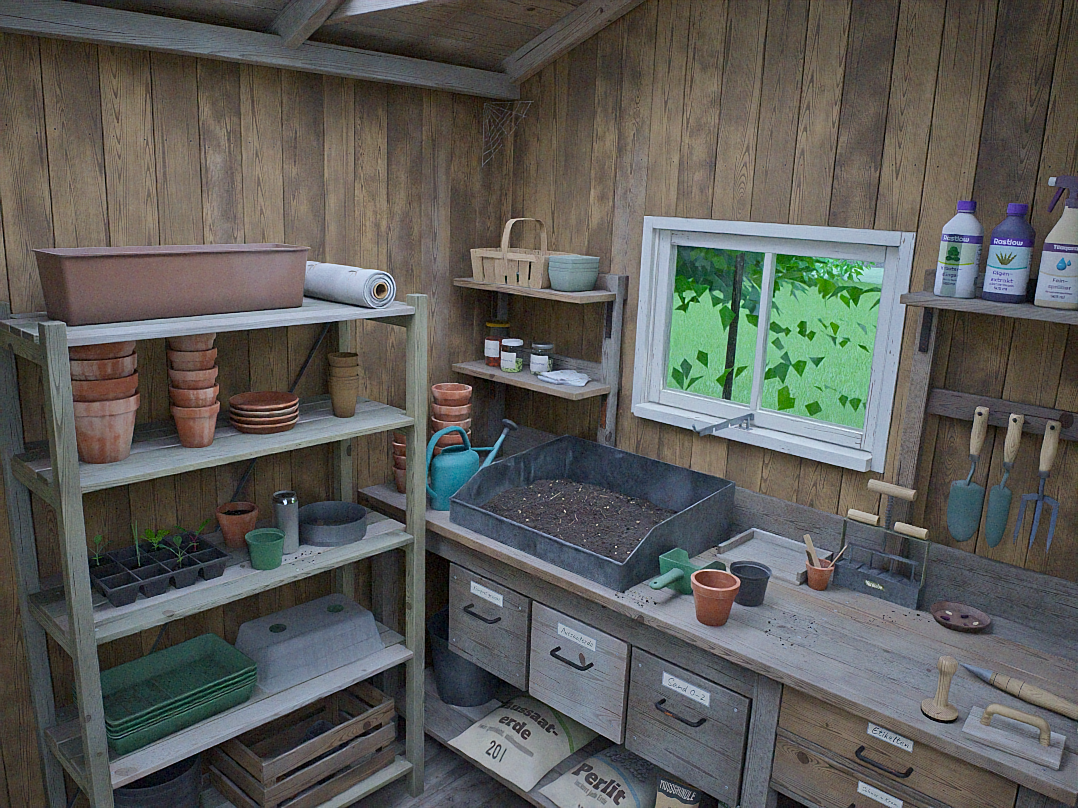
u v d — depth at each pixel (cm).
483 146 284.9
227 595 202.7
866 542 222.2
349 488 266.1
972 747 152.1
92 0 192.9
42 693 208.9
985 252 194.5
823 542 230.5
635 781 239.3
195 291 195.4
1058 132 180.9
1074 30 175.8
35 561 202.0
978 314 197.5
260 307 208.8
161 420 223.0
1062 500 191.1
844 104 211.3
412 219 269.6
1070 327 185.0
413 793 262.5
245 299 205.3
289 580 214.4
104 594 198.3
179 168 213.7
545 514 247.8
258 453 201.2
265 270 207.1
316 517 248.9
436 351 287.3
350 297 221.7
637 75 250.9
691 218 247.2
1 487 197.7
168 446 201.0
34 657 205.9
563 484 263.0
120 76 199.3
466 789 267.9
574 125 269.5
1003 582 200.3
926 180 200.9
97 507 215.0
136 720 197.9
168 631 235.7
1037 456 193.4
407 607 249.6
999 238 180.2
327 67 230.2
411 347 230.3
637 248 260.3
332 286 224.8
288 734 264.7
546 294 256.9
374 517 254.8
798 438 235.0
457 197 281.1
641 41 248.2
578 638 219.6
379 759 255.2
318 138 240.3
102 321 181.7
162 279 189.0
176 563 208.3
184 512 232.6
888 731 165.2
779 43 220.2
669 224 250.8
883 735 166.0
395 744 269.4
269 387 244.3
